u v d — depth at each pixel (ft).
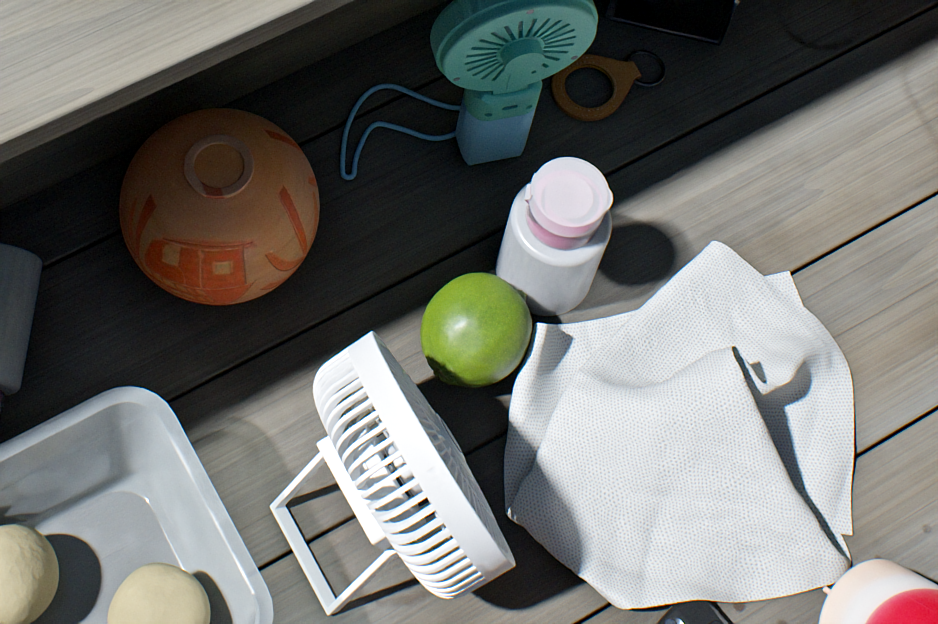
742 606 3.386
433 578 3.075
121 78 2.720
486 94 3.591
